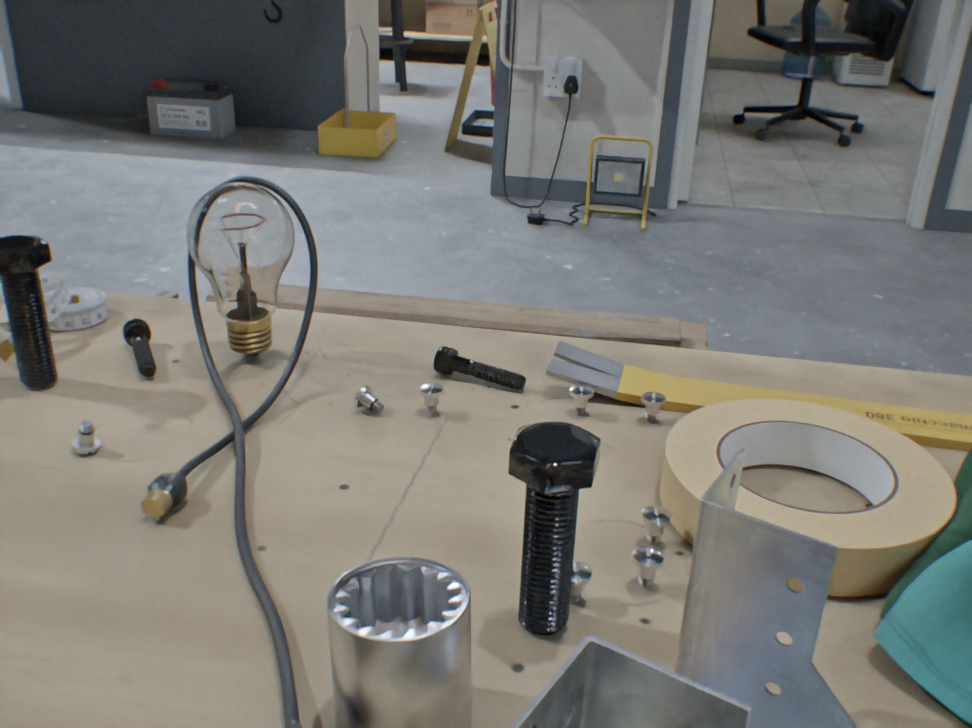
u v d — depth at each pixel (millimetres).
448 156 4126
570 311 2127
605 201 3548
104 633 361
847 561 385
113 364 563
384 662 289
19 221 3152
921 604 362
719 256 3071
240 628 366
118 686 338
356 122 4374
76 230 3090
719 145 4484
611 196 3536
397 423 512
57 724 322
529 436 341
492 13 4109
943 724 335
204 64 4424
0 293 598
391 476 465
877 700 344
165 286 2685
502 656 358
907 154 4446
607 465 481
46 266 2793
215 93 4172
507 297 2697
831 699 284
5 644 355
